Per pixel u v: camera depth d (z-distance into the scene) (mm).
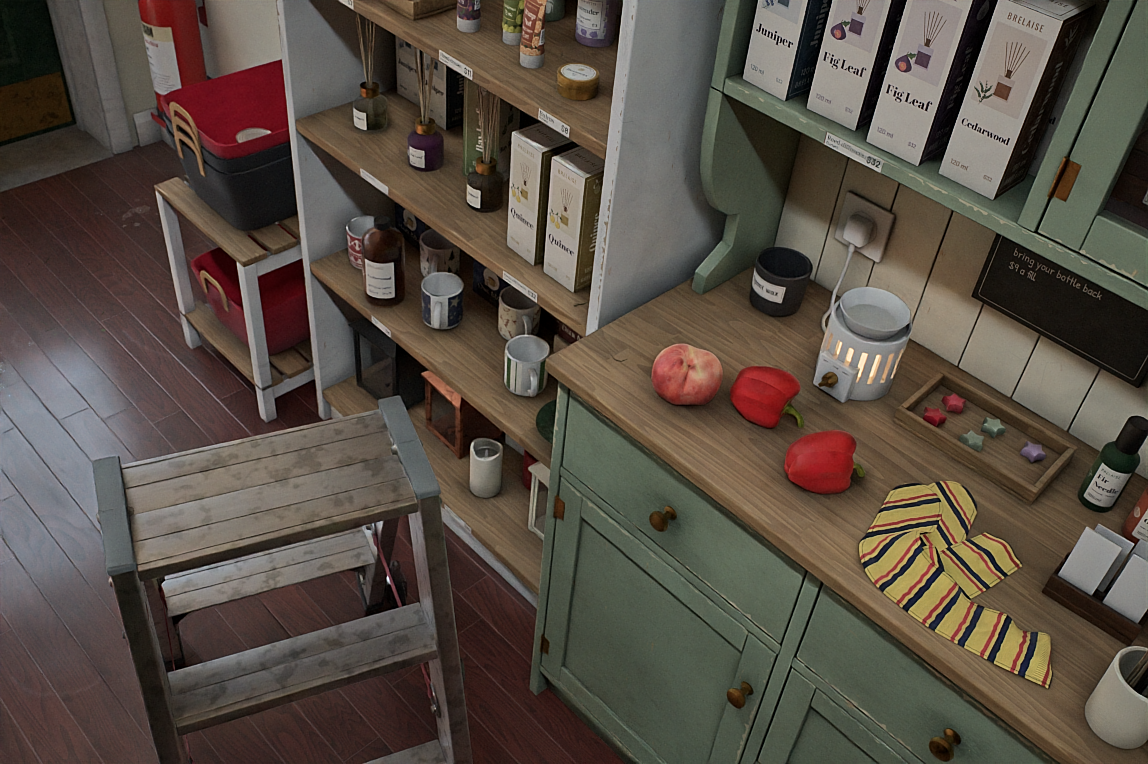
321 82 2106
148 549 1382
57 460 2478
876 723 1399
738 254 1719
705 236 1762
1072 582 1286
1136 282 1147
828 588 1353
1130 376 1420
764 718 1578
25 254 3034
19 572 2242
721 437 1469
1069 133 1127
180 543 1393
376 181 1980
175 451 2528
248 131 2374
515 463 2451
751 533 1418
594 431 1585
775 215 1737
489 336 2198
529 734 2063
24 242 3075
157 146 3511
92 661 2102
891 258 1627
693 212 1696
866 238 1616
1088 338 1441
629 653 1800
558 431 1657
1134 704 1111
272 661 1530
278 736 2018
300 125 2102
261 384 2539
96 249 3078
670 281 1760
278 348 2617
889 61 1260
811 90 1364
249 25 2825
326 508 1457
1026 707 1190
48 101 3441
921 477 1443
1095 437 1504
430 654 1566
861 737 1431
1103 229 1144
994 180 1236
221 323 2704
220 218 2418
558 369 1550
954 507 1402
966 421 1525
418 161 1989
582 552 1772
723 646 1589
